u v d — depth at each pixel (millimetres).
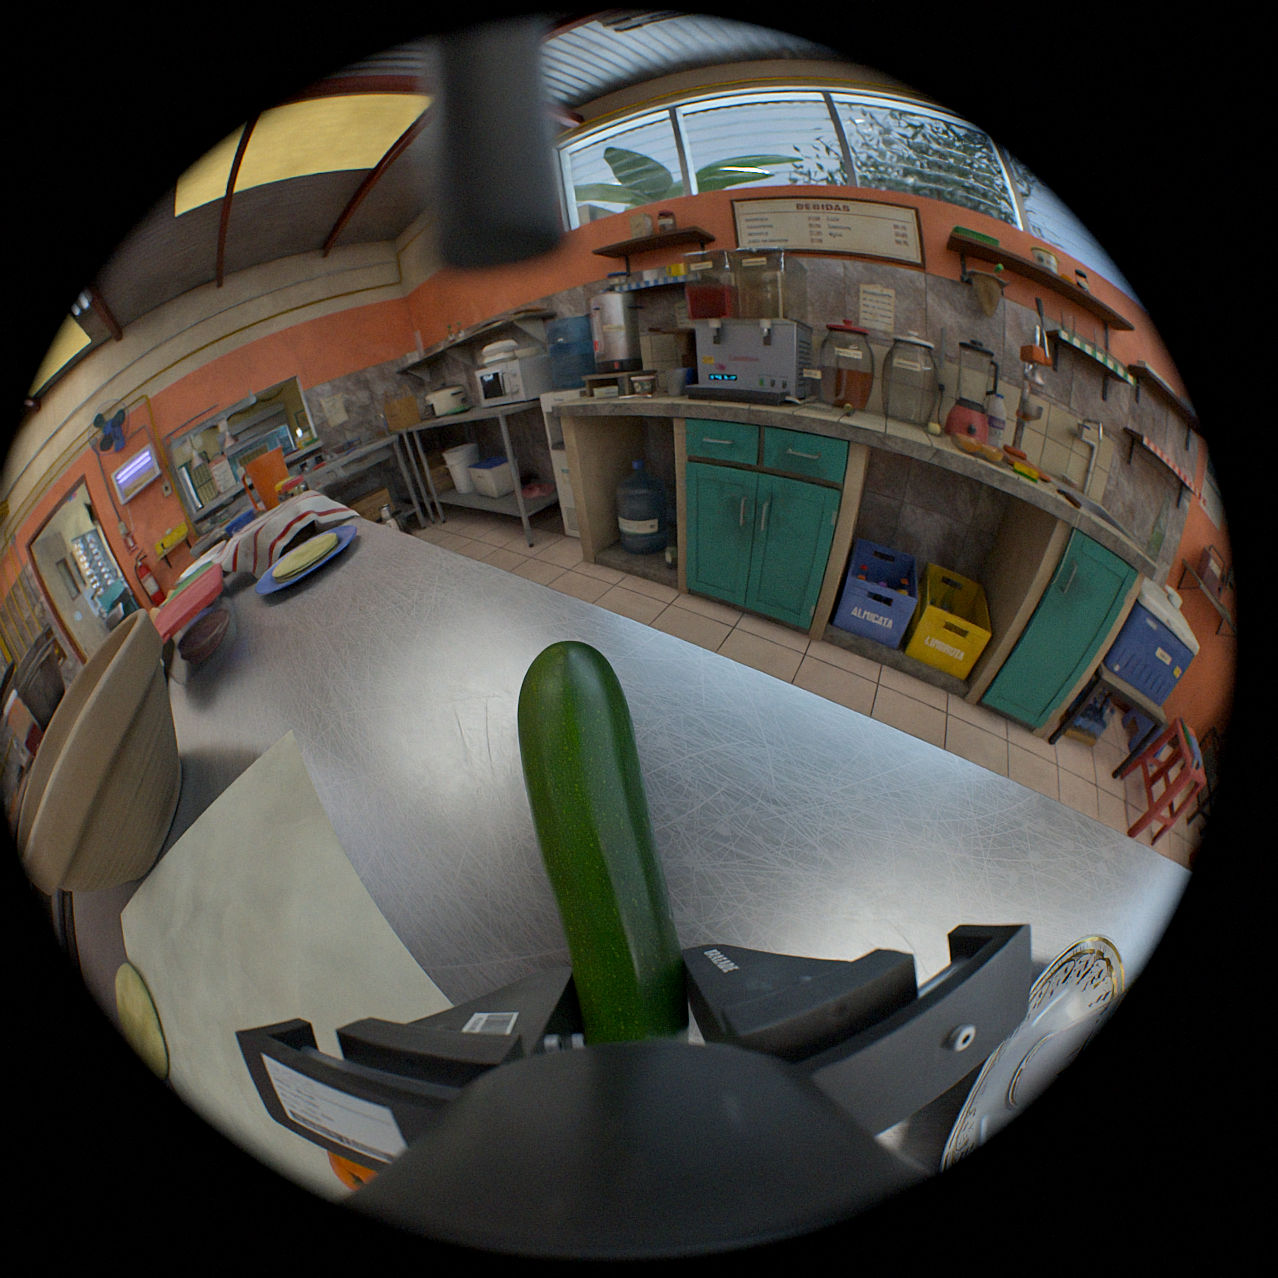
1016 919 67
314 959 97
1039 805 100
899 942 88
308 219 889
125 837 74
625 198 2222
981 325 598
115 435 720
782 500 1186
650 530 1904
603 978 80
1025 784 735
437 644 264
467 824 158
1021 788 112
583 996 79
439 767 184
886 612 1217
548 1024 56
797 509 1169
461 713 212
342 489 2769
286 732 209
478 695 221
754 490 1228
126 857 71
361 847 147
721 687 205
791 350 974
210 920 93
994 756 865
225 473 1779
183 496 1541
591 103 531
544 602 288
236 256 739
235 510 1995
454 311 2147
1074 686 647
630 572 1970
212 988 59
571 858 107
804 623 1410
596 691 149
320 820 157
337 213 1005
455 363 2526
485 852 147
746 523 1330
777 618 1538
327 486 2270
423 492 2841
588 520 1923
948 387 850
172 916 81
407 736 201
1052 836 84
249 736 207
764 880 125
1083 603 533
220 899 106
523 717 148
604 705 145
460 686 229
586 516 1903
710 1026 54
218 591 288
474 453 2657
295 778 178
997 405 712
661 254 1216
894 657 1239
